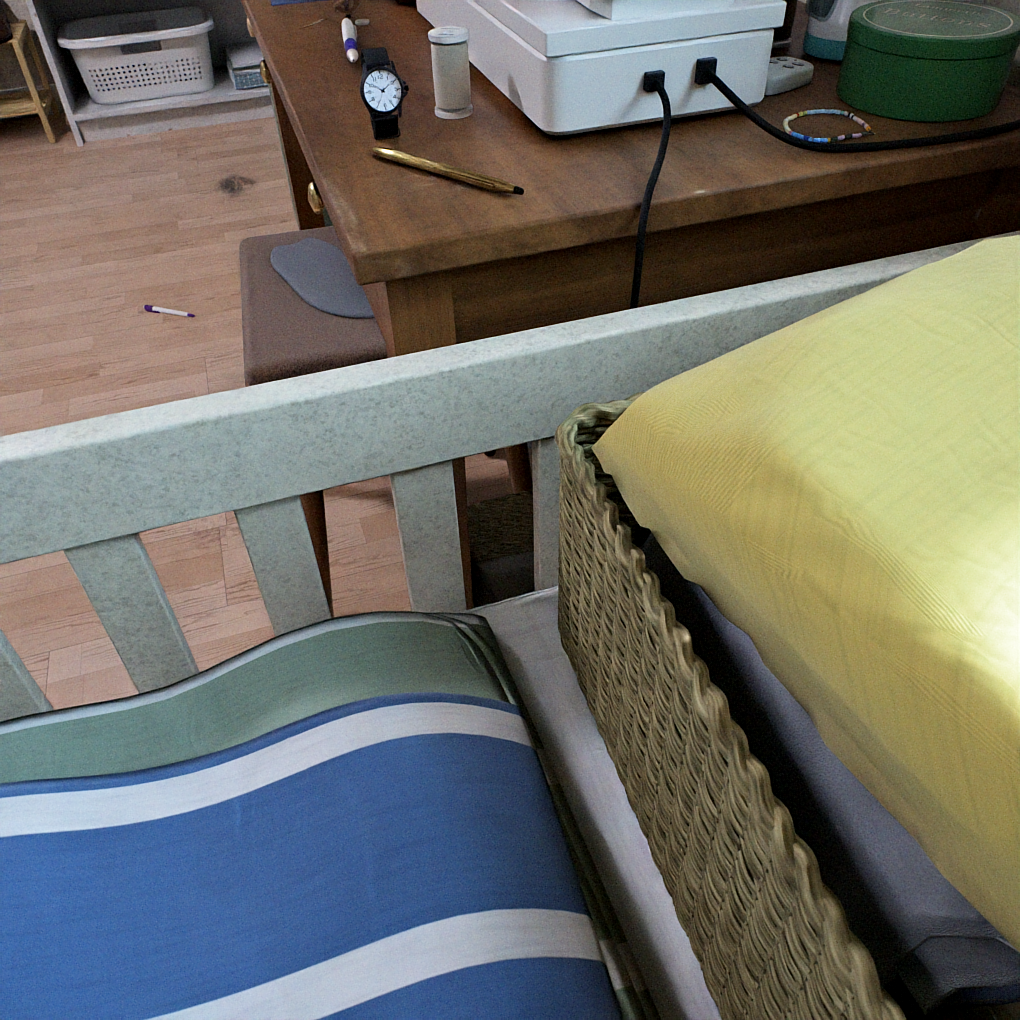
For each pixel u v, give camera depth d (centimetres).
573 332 52.2
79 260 215.2
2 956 37.3
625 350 53.2
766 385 33.2
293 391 48.5
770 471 30.0
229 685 49.3
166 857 41.7
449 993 34.4
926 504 27.7
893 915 32.7
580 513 44.5
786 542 28.8
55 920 38.9
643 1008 37.3
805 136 60.6
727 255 61.6
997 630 24.5
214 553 136.9
